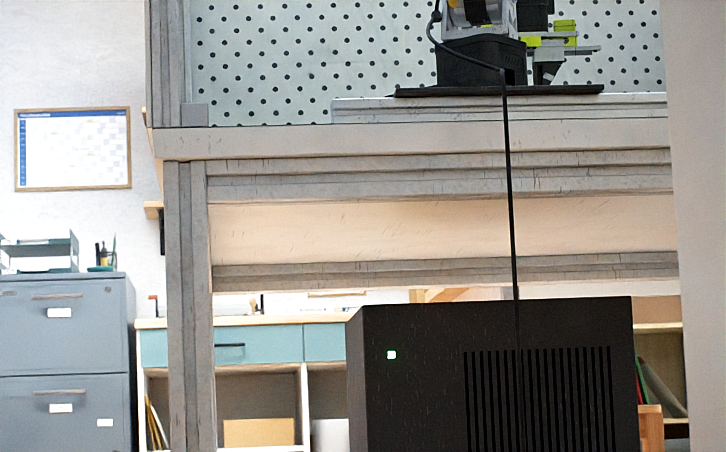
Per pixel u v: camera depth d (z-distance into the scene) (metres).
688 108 1.178
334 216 2.146
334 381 6.172
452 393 1.955
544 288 3.025
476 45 1.793
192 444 1.664
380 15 2.780
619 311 1.988
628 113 1.747
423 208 2.108
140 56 6.310
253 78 2.744
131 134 6.264
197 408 1.660
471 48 1.797
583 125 1.728
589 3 2.816
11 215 6.179
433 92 1.713
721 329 1.116
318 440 5.720
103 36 6.309
